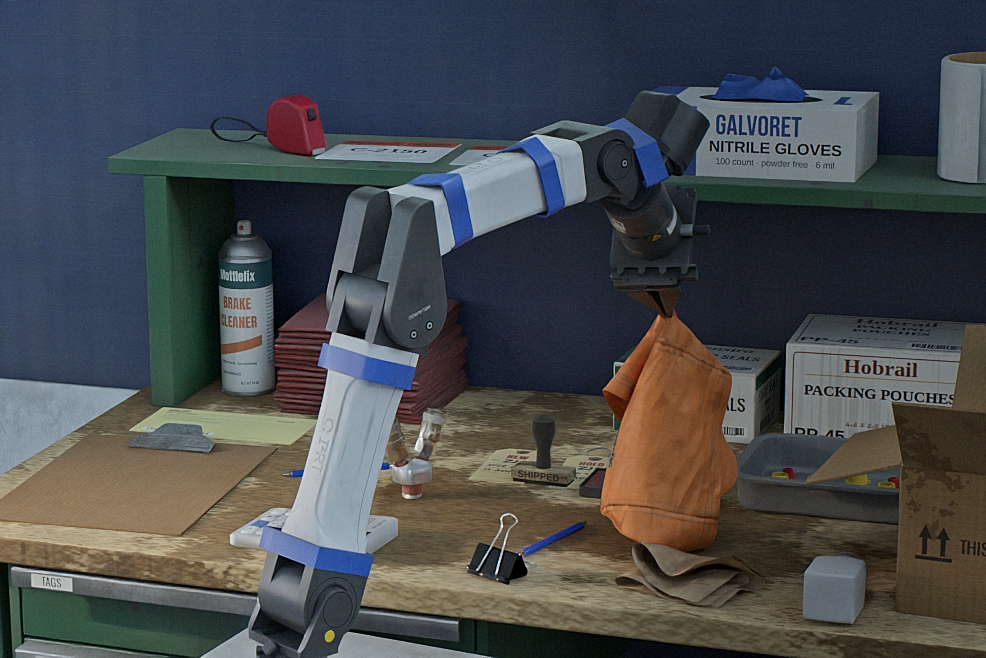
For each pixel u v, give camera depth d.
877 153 2.976
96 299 3.482
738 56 3.019
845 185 2.813
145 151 3.208
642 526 2.591
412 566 2.637
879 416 2.884
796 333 2.945
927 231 2.972
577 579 2.576
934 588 2.421
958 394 2.555
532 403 3.169
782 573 2.562
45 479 2.968
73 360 3.522
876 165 2.906
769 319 3.080
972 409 2.310
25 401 3.551
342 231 2.342
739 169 2.878
